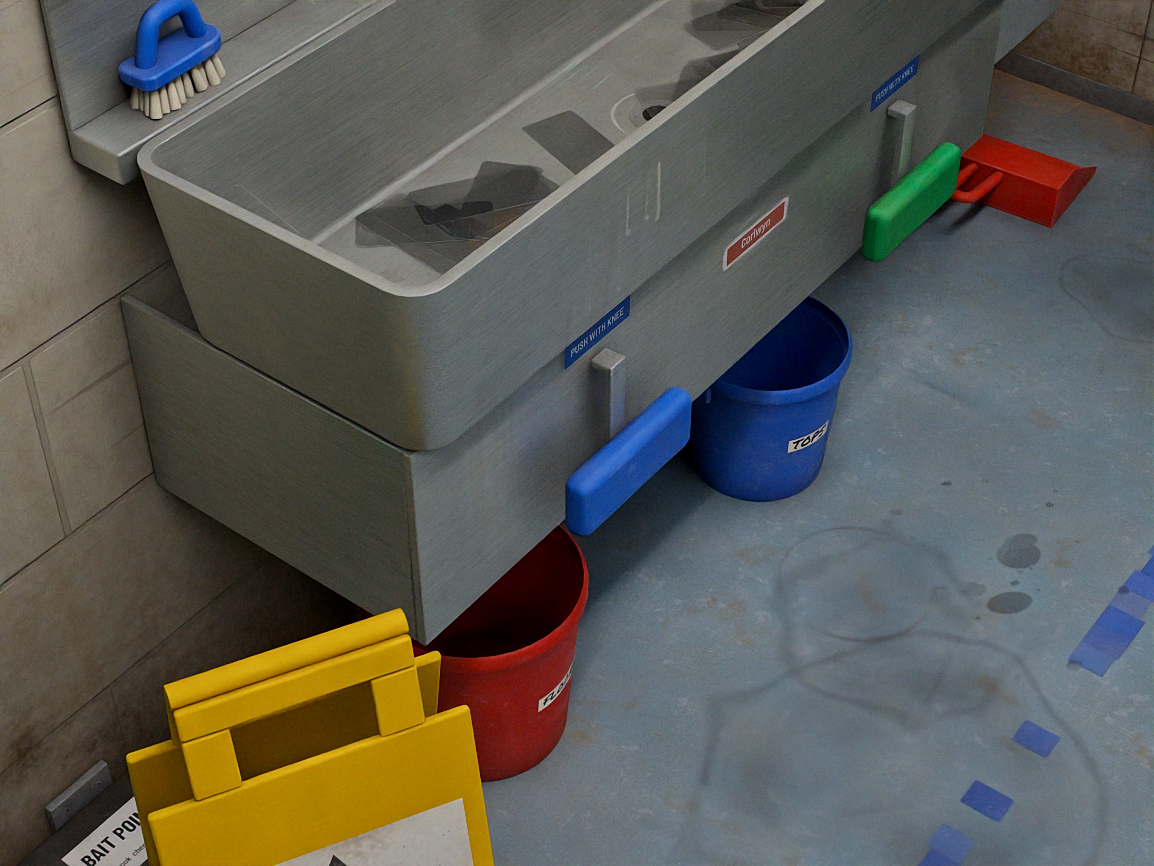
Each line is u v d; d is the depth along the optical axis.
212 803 1.566
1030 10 2.573
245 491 1.829
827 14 1.816
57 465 1.811
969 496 2.550
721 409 2.444
